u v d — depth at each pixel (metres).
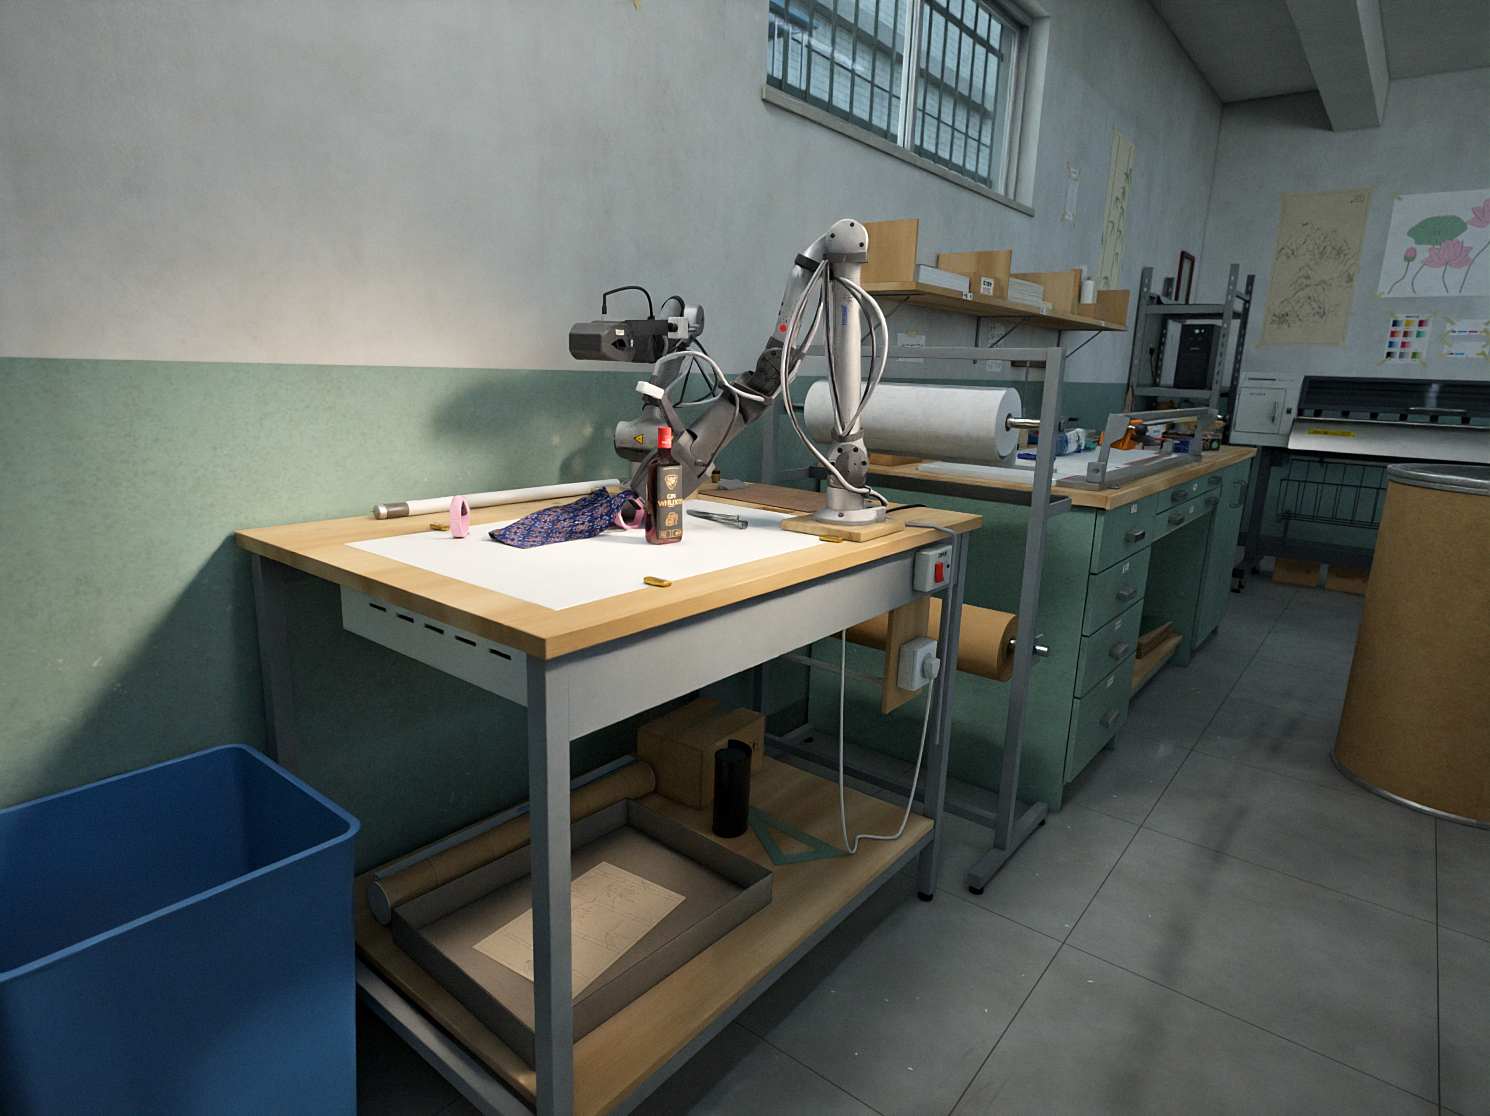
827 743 2.603
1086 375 4.373
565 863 0.946
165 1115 0.973
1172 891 1.911
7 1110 0.864
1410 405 4.405
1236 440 4.651
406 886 1.406
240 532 1.279
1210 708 2.992
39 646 1.133
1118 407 4.916
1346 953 1.723
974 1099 1.344
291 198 1.287
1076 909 1.834
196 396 1.229
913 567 1.518
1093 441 3.506
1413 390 4.385
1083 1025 1.506
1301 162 5.466
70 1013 0.874
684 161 1.912
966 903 1.841
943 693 1.737
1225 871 1.997
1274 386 4.508
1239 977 1.642
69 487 1.130
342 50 1.309
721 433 1.398
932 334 2.977
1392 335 5.312
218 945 0.981
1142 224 4.707
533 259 1.641
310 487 1.378
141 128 1.129
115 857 1.211
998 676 1.923
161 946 0.932
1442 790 2.272
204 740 1.314
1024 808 2.254
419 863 1.454
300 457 1.358
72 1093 0.891
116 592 1.191
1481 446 3.984
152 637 1.235
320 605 1.422
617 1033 1.192
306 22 1.264
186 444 1.229
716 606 1.054
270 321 1.292
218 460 1.265
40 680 1.139
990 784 2.340
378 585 1.038
